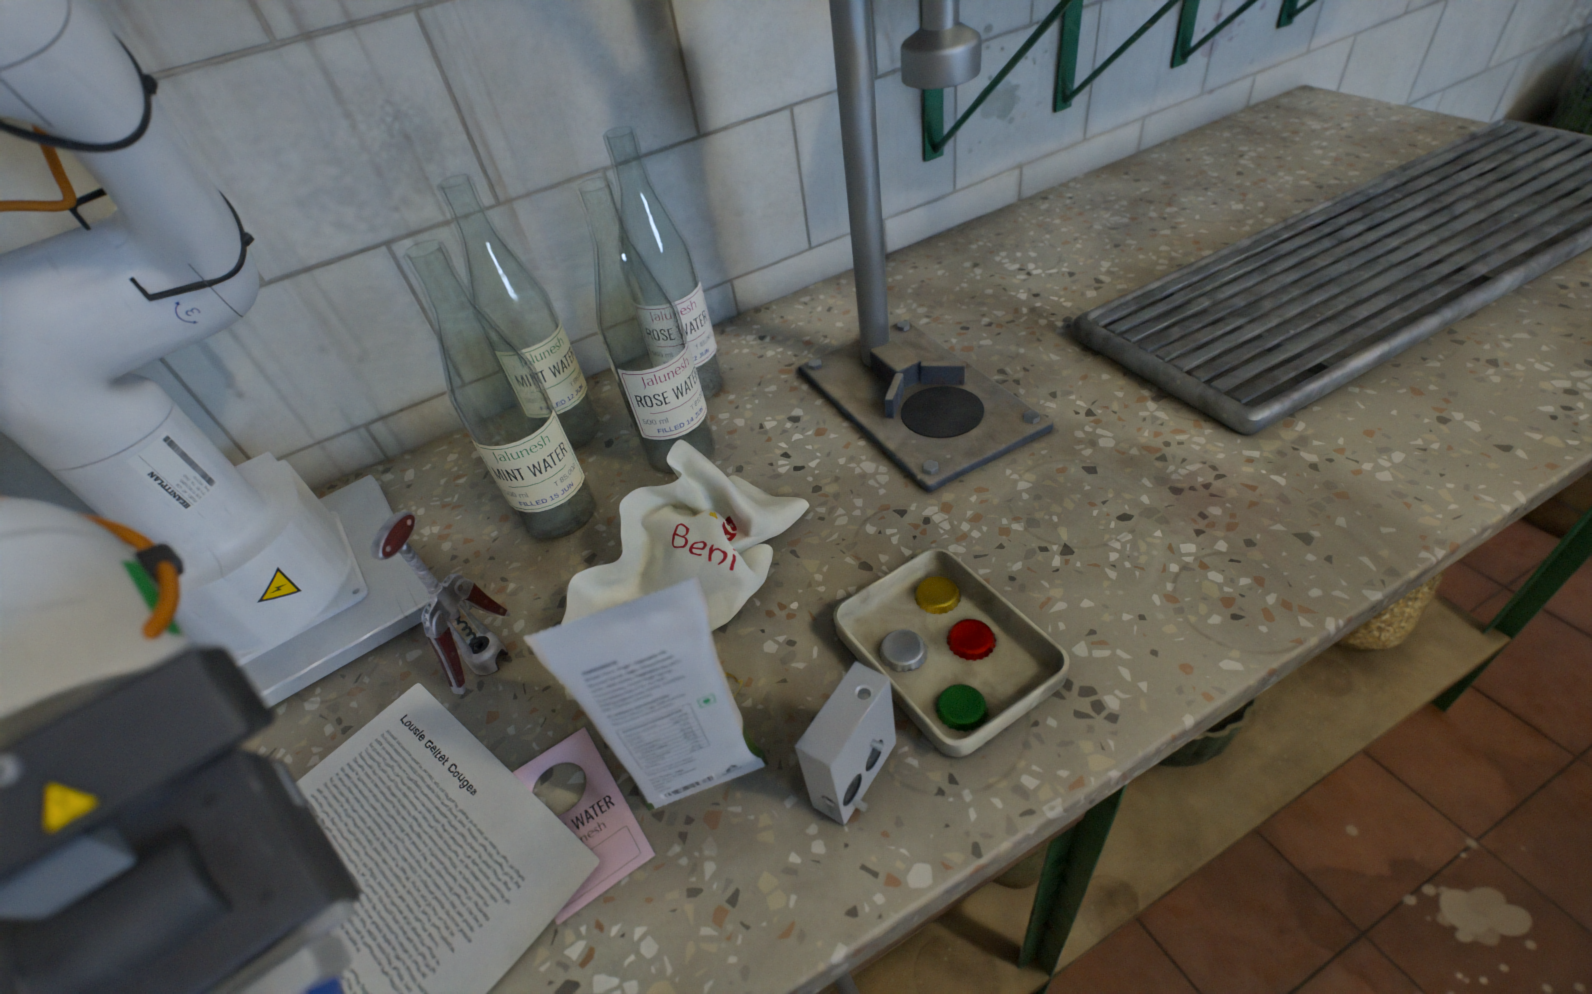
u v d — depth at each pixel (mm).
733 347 804
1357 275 694
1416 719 1277
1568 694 1269
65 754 166
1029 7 803
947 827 422
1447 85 1245
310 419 701
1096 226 872
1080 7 825
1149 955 1096
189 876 211
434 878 444
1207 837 991
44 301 417
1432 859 1129
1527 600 1081
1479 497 527
